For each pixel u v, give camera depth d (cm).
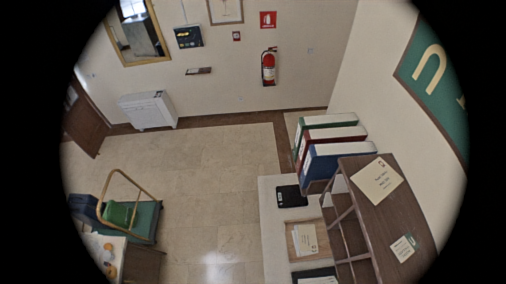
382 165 60.7
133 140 283.8
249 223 203.6
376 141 73.8
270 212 122.9
